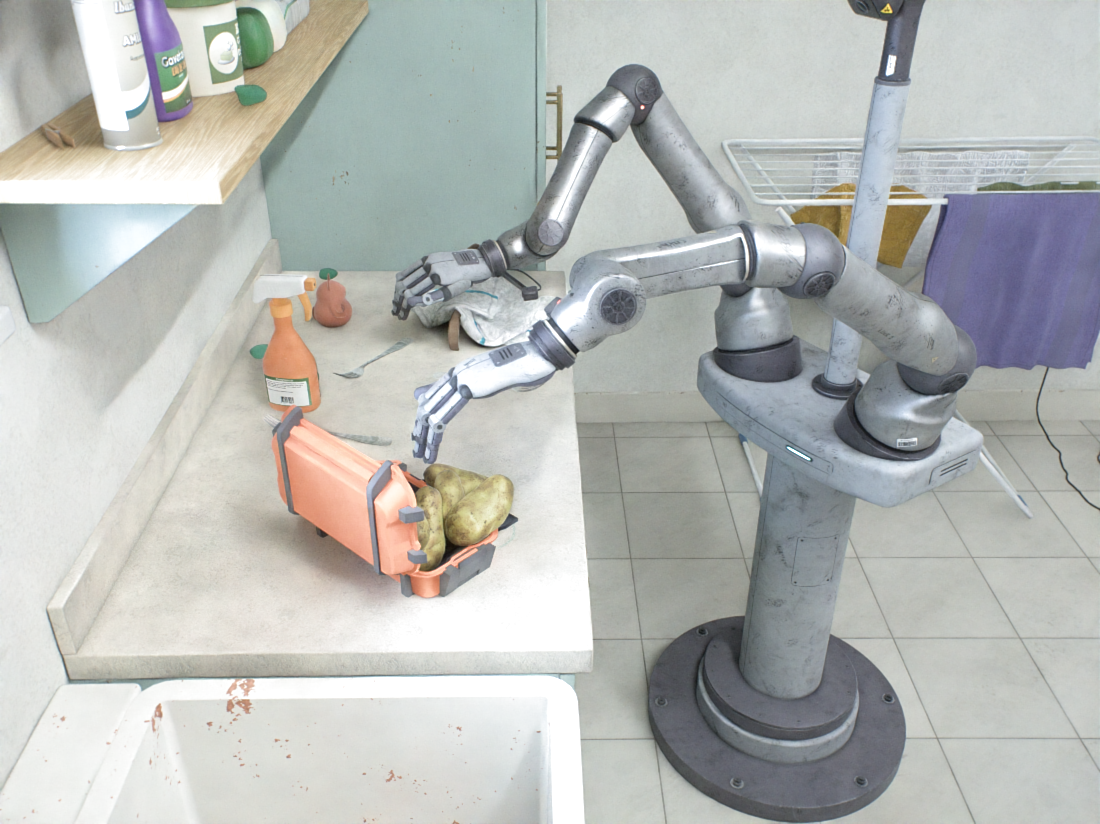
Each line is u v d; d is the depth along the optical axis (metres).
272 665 1.163
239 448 1.515
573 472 1.463
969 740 2.166
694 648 2.327
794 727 2.012
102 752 1.059
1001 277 2.415
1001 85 2.745
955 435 1.672
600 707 2.237
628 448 3.135
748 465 3.056
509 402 1.634
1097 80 2.743
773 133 2.801
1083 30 2.677
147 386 1.410
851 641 2.417
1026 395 3.233
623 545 2.724
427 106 1.942
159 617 1.202
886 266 3.010
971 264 2.405
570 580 1.259
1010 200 2.330
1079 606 2.528
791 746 2.025
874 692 2.216
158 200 0.960
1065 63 2.719
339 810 1.214
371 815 1.219
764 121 2.784
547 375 1.169
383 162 1.997
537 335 1.167
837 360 1.758
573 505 1.394
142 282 1.395
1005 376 3.210
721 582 2.597
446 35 1.876
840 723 2.052
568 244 2.960
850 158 2.662
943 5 2.638
